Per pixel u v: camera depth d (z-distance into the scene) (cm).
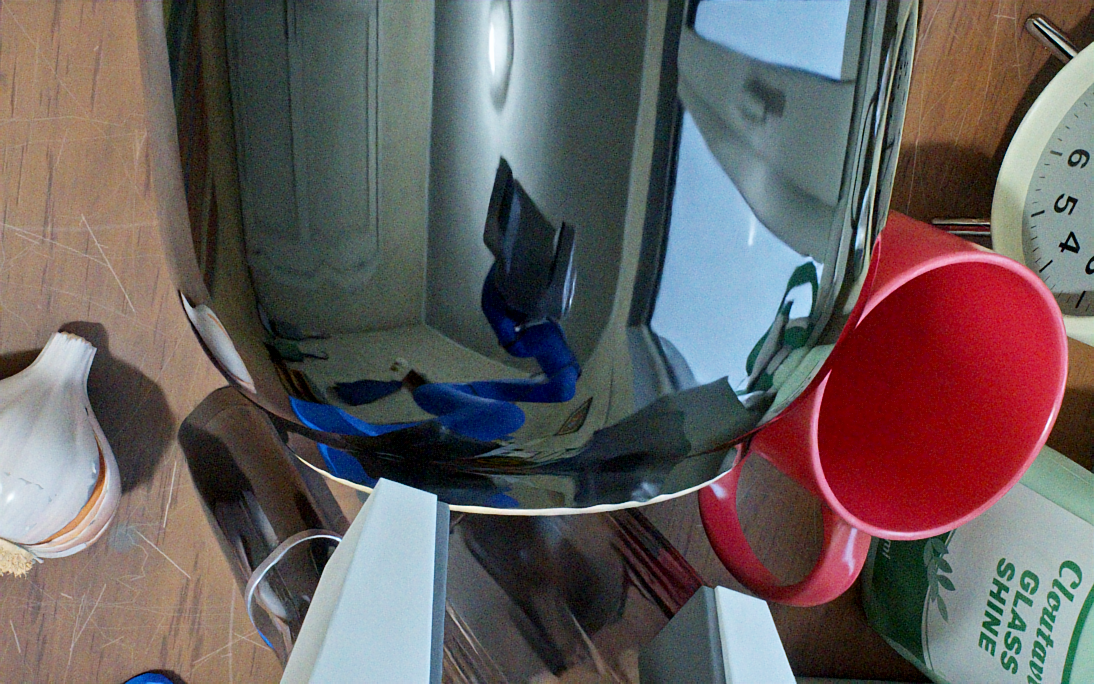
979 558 46.4
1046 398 40.1
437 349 25.7
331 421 27.8
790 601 41.8
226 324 28.0
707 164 25.0
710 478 30.7
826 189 26.7
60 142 36.9
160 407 40.2
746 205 25.6
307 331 26.5
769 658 17.1
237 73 25.6
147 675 42.5
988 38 46.8
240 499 35.1
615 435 27.0
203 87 26.3
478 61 23.8
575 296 25.2
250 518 34.2
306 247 25.8
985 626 46.3
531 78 23.8
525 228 24.7
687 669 17.2
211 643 43.3
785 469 39.6
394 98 24.2
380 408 26.8
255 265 26.7
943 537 47.9
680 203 25.0
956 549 47.4
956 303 43.0
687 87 24.3
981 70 47.2
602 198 24.6
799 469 38.3
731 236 25.7
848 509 39.4
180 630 42.7
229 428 38.1
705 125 24.7
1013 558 45.2
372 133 24.6
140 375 39.7
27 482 34.3
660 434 27.3
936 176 47.9
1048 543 44.3
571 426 26.6
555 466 27.7
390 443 27.6
